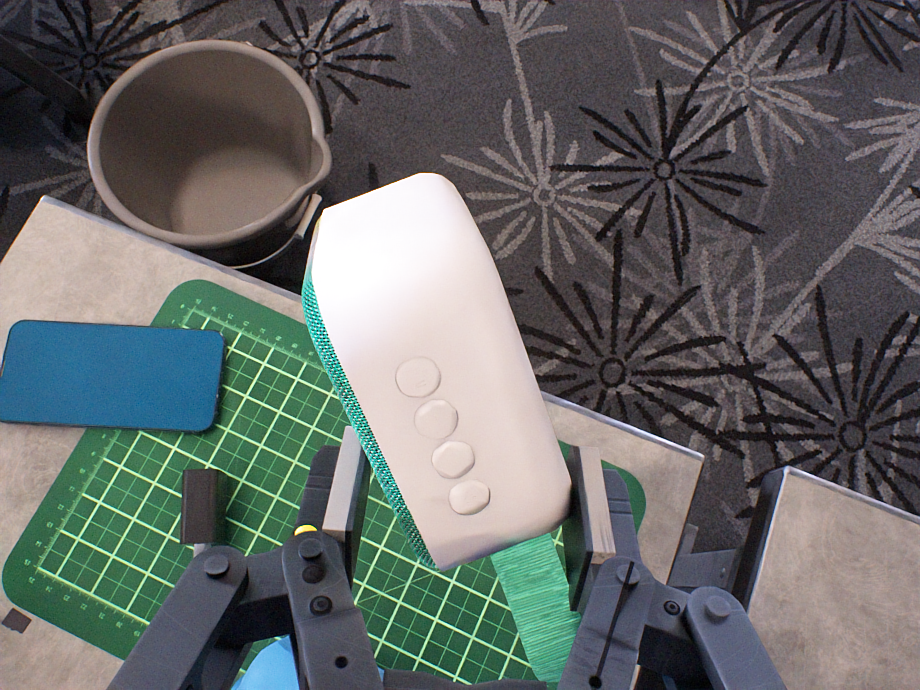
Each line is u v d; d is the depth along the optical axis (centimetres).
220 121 134.5
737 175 144.9
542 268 138.0
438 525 18.3
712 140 146.9
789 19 155.6
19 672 47.7
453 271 16.1
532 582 19.2
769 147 146.9
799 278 139.3
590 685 14.4
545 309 135.8
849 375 134.4
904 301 138.8
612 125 147.0
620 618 15.9
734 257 140.0
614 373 132.9
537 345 133.8
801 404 132.5
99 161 114.4
